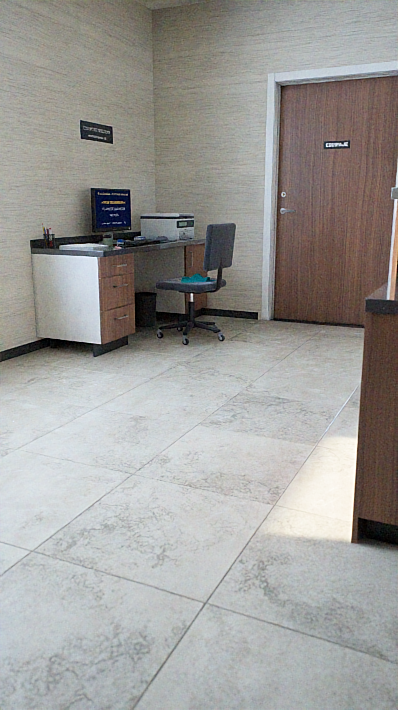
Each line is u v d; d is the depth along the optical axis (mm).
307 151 5239
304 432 2861
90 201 4882
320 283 5435
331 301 5428
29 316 4351
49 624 1564
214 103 5383
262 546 1913
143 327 5272
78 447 2681
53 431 2868
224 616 1592
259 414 3102
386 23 4682
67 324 4295
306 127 5200
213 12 5220
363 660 1446
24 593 1686
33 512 2121
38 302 4364
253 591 1693
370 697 1341
